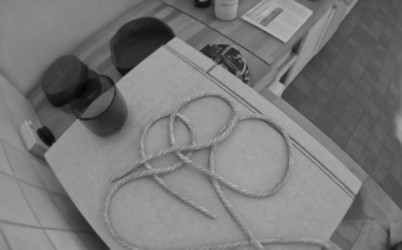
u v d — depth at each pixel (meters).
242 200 0.344
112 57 0.645
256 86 0.734
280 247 0.314
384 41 2.061
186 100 0.398
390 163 1.519
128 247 0.313
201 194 0.350
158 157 0.373
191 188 0.353
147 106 0.408
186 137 0.384
